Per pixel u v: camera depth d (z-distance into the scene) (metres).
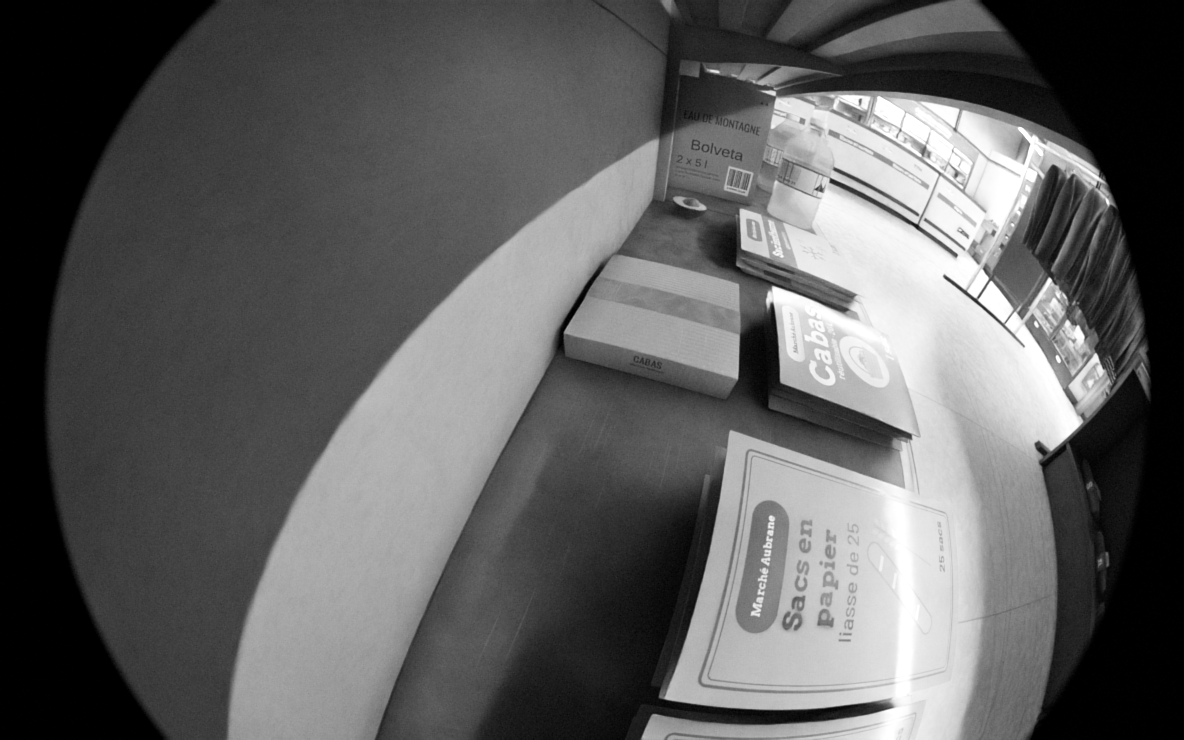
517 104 0.145
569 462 0.303
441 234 0.143
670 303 0.389
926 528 0.168
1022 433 0.466
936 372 0.618
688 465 0.303
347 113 0.059
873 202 2.139
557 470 0.298
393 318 0.132
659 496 0.284
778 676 0.117
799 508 0.188
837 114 1.604
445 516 0.225
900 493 0.193
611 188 0.389
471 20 0.072
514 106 0.144
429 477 0.195
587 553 0.252
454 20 0.065
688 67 0.689
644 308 0.381
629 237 0.581
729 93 0.531
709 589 0.156
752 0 0.167
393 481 0.159
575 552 0.252
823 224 1.217
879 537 0.169
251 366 0.065
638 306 0.382
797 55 0.298
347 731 0.090
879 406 0.282
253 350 0.064
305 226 0.069
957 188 1.312
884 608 0.133
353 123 0.064
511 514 0.270
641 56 0.290
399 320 0.136
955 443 0.468
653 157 0.593
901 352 0.654
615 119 0.306
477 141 0.133
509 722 0.157
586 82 0.204
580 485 0.290
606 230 0.432
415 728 0.137
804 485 0.199
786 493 0.195
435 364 0.175
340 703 0.095
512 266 0.226
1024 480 0.355
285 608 0.077
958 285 1.144
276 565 0.077
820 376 0.305
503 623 0.212
